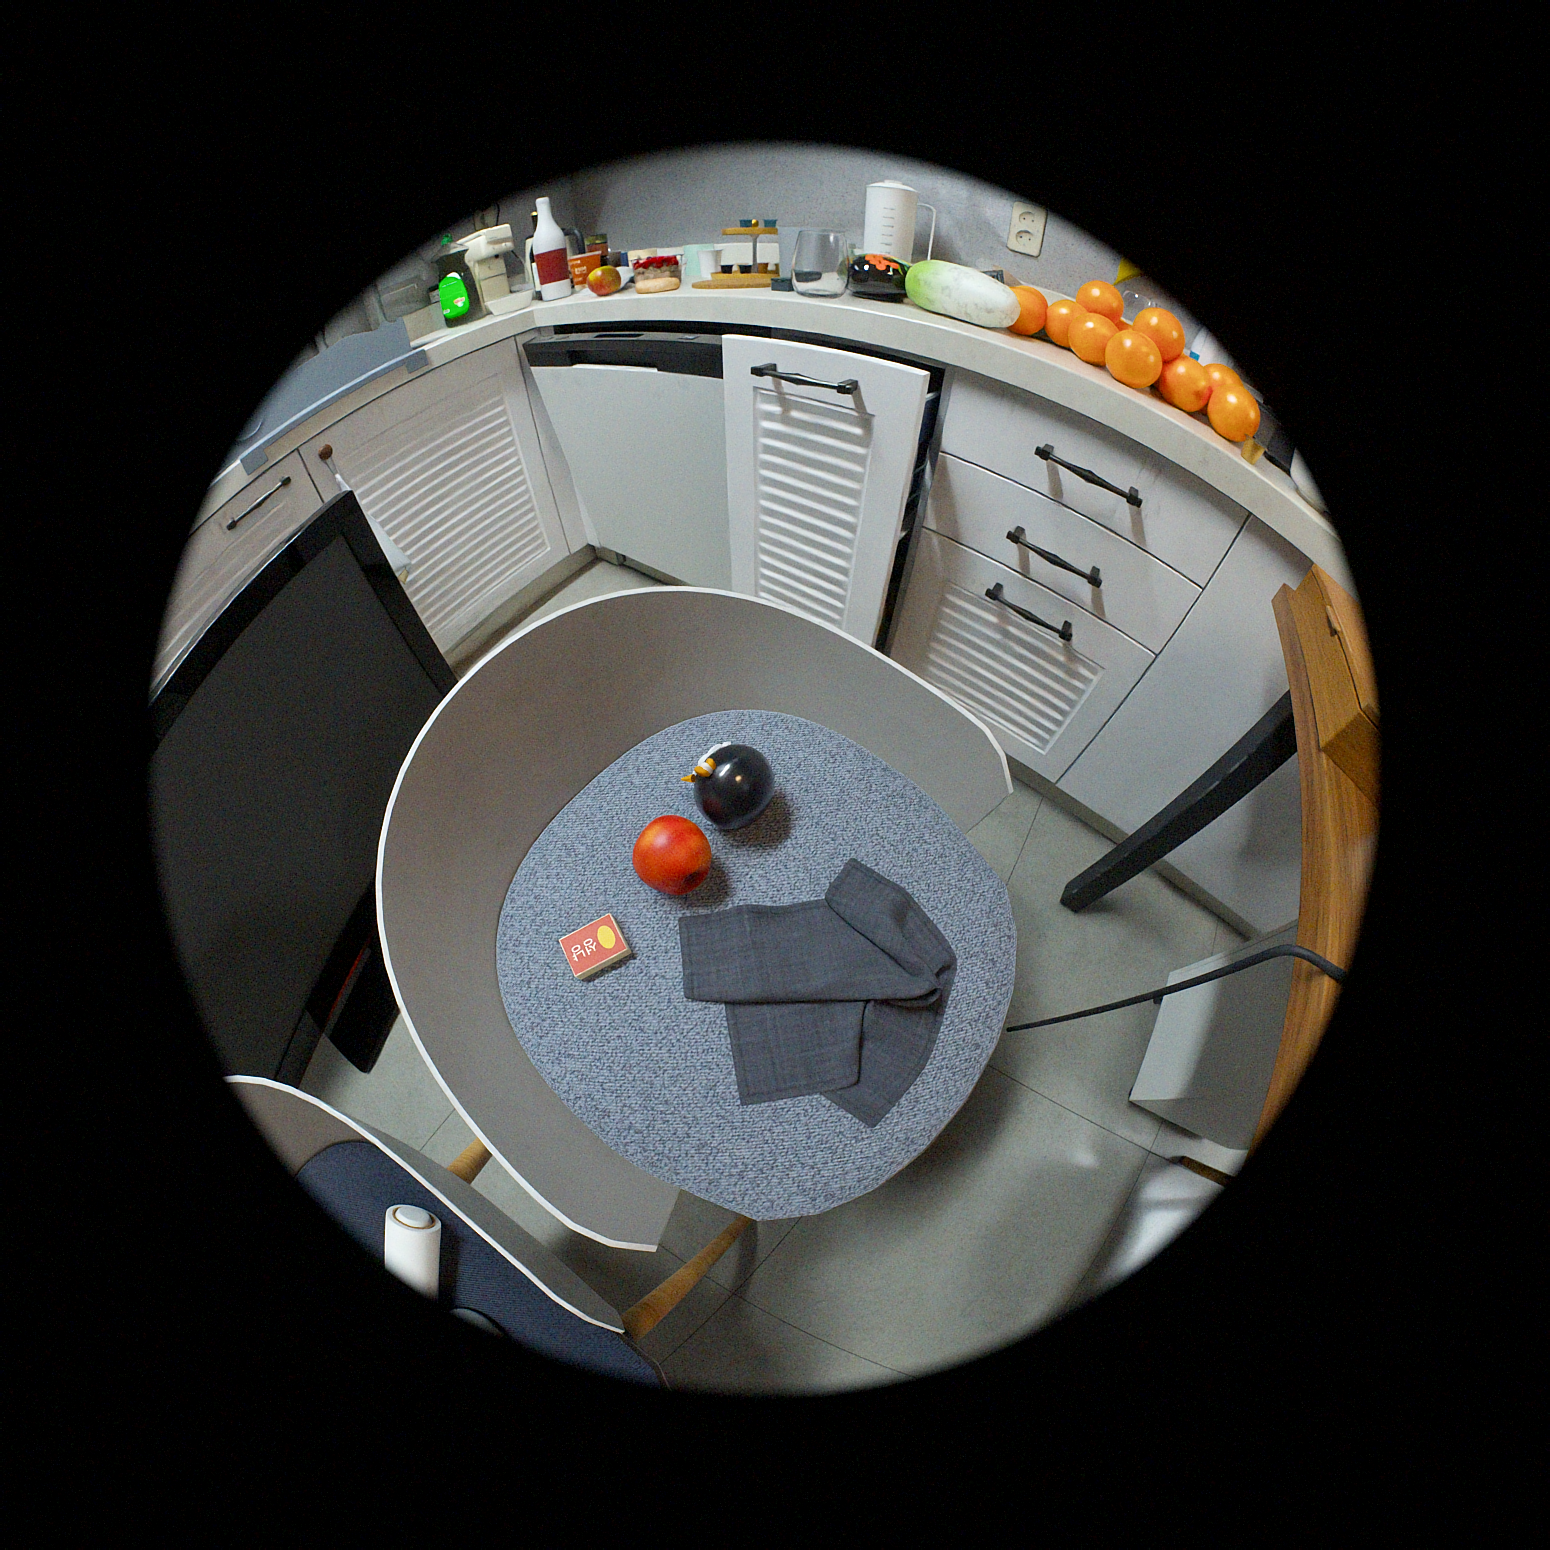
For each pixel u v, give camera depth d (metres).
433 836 0.367
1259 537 0.381
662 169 0.730
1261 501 0.341
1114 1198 0.577
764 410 0.629
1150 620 0.581
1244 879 0.707
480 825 0.411
